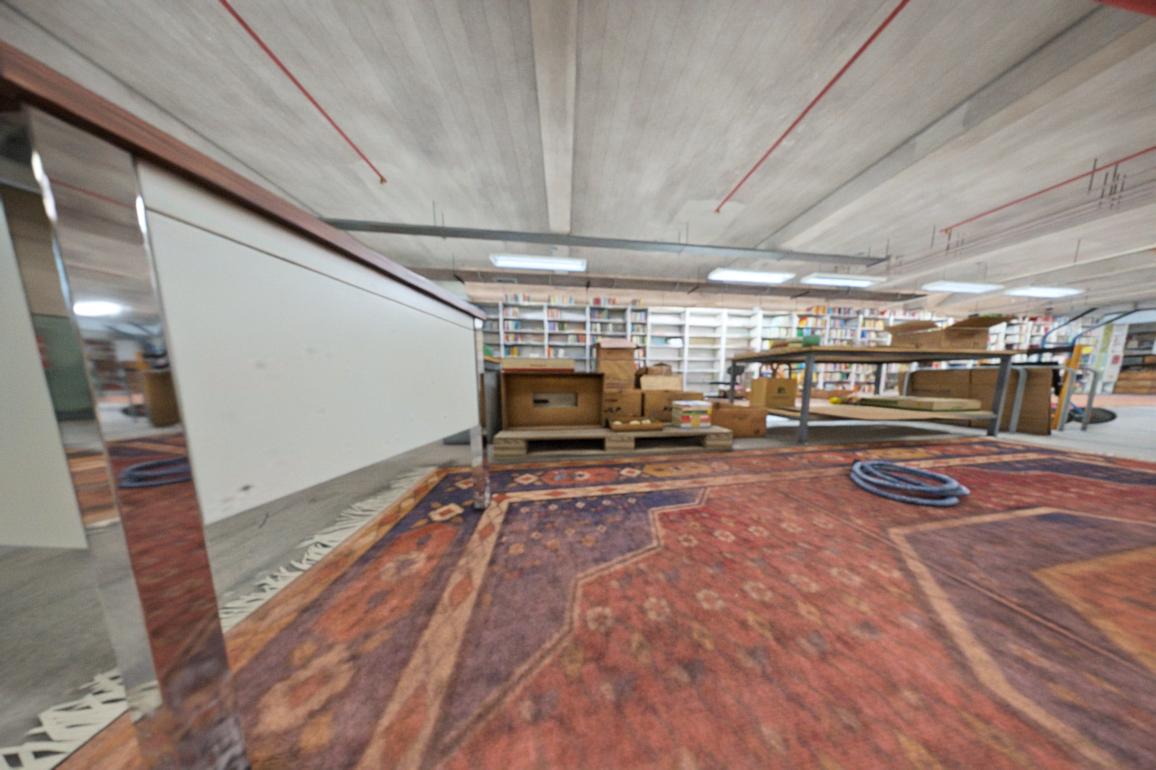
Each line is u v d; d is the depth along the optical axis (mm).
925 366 5700
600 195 2735
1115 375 6075
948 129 1883
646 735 248
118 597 171
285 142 2126
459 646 331
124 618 173
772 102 1815
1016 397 1618
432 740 245
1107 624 361
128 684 180
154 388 176
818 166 2360
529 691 283
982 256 3617
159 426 178
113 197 161
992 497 751
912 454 1182
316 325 278
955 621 366
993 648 329
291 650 326
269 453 240
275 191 2596
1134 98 1787
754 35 1462
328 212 3019
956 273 4734
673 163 2329
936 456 1151
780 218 3123
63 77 141
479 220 3168
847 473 942
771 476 912
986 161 2304
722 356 4915
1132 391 5940
